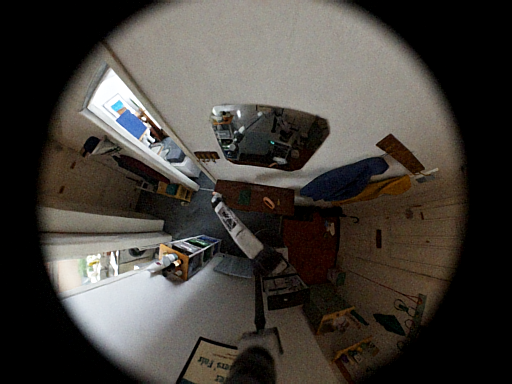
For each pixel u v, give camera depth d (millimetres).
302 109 259
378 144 227
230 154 601
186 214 1800
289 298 384
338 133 297
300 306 970
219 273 934
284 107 270
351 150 347
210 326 280
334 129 288
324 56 82
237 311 444
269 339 126
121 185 1358
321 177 583
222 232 1699
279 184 1004
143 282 365
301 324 321
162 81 148
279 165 644
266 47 96
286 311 458
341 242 1481
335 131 294
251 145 497
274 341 125
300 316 392
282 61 125
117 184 1243
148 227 1308
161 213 1804
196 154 623
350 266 1070
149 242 1081
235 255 1574
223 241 1650
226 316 383
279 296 394
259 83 199
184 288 526
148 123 1849
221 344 183
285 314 429
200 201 1878
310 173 678
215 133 429
